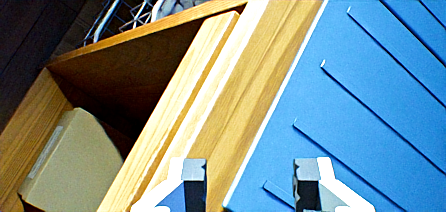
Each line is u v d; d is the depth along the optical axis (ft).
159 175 1.163
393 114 1.416
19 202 3.469
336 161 1.318
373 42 1.382
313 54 1.284
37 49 3.786
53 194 3.221
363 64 1.364
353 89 1.342
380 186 1.386
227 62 1.213
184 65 1.526
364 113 1.365
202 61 1.440
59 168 3.240
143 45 2.238
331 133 1.310
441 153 1.510
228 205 1.164
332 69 1.308
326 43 1.304
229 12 1.485
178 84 1.482
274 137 1.226
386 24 1.406
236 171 1.194
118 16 3.807
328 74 1.307
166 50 2.160
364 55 1.366
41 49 3.800
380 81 1.394
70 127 3.274
